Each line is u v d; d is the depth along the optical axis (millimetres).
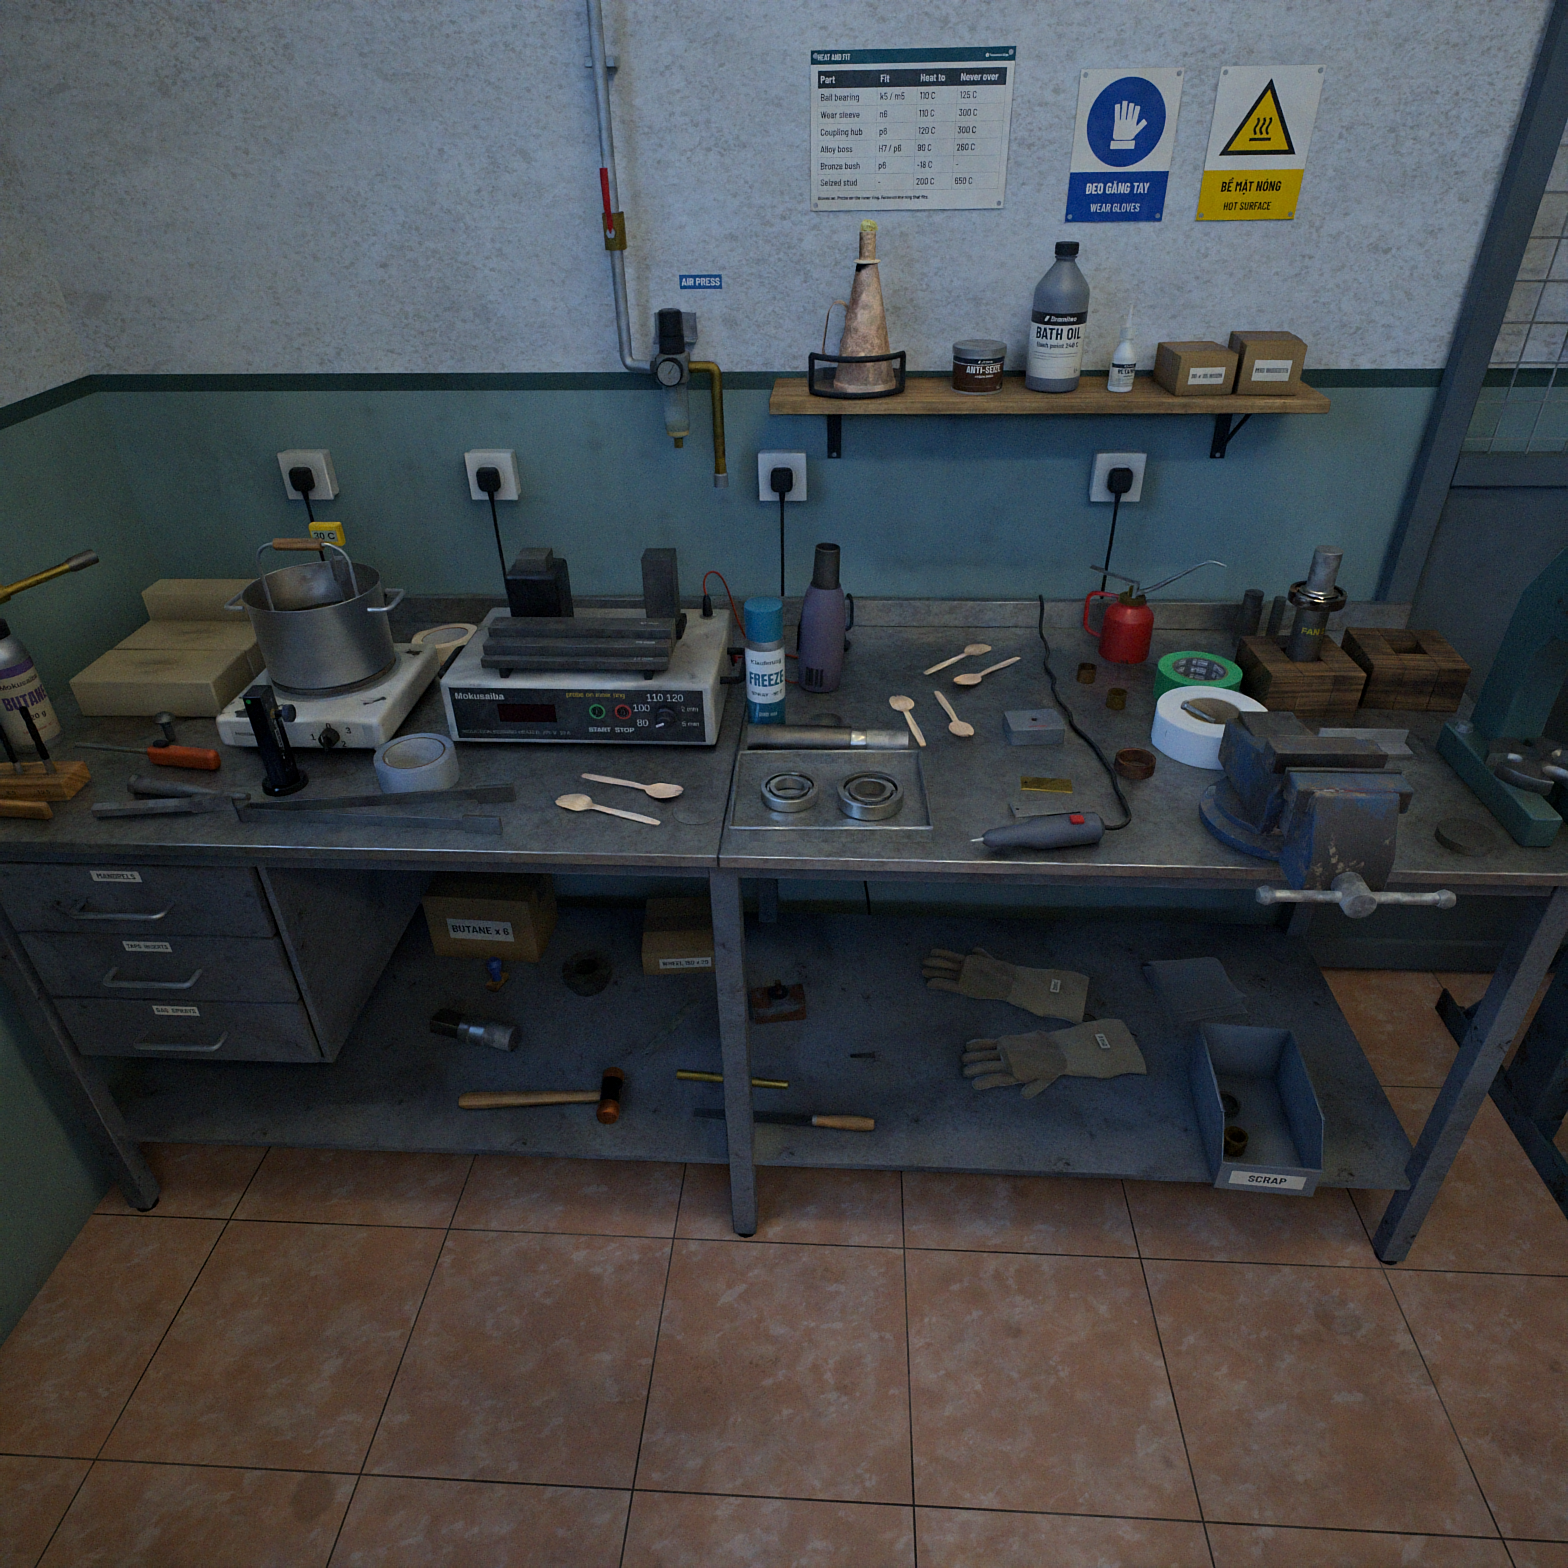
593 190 1689
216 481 1983
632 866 1442
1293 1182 1678
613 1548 1474
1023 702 1697
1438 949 2346
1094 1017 2020
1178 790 1479
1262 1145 1771
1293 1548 1460
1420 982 2370
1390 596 1920
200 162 1699
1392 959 2369
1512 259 1623
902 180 1653
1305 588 1599
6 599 1537
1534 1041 1969
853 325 1684
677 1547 1473
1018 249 1699
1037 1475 1542
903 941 2213
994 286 1730
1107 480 1849
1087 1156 1762
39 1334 1744
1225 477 1872
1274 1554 1455
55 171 1718
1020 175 1644
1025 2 1528
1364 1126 1803
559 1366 1686
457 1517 1509
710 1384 1659
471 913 2122
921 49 1562
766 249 1720
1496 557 1888
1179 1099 1858
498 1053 1973
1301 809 1189
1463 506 1843
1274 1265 1810
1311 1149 1700
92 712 1703
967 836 1396
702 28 1567
